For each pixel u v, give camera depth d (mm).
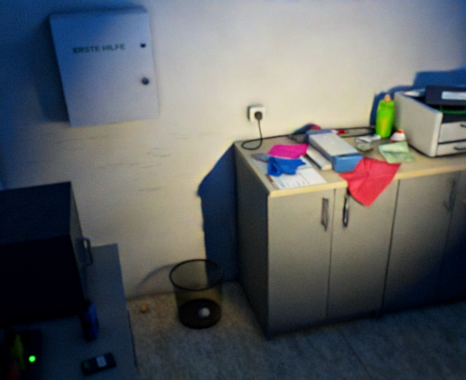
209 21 2252
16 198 1657
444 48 2592
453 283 2637
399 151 2332
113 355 1430
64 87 2087
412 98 2392
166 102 2376
